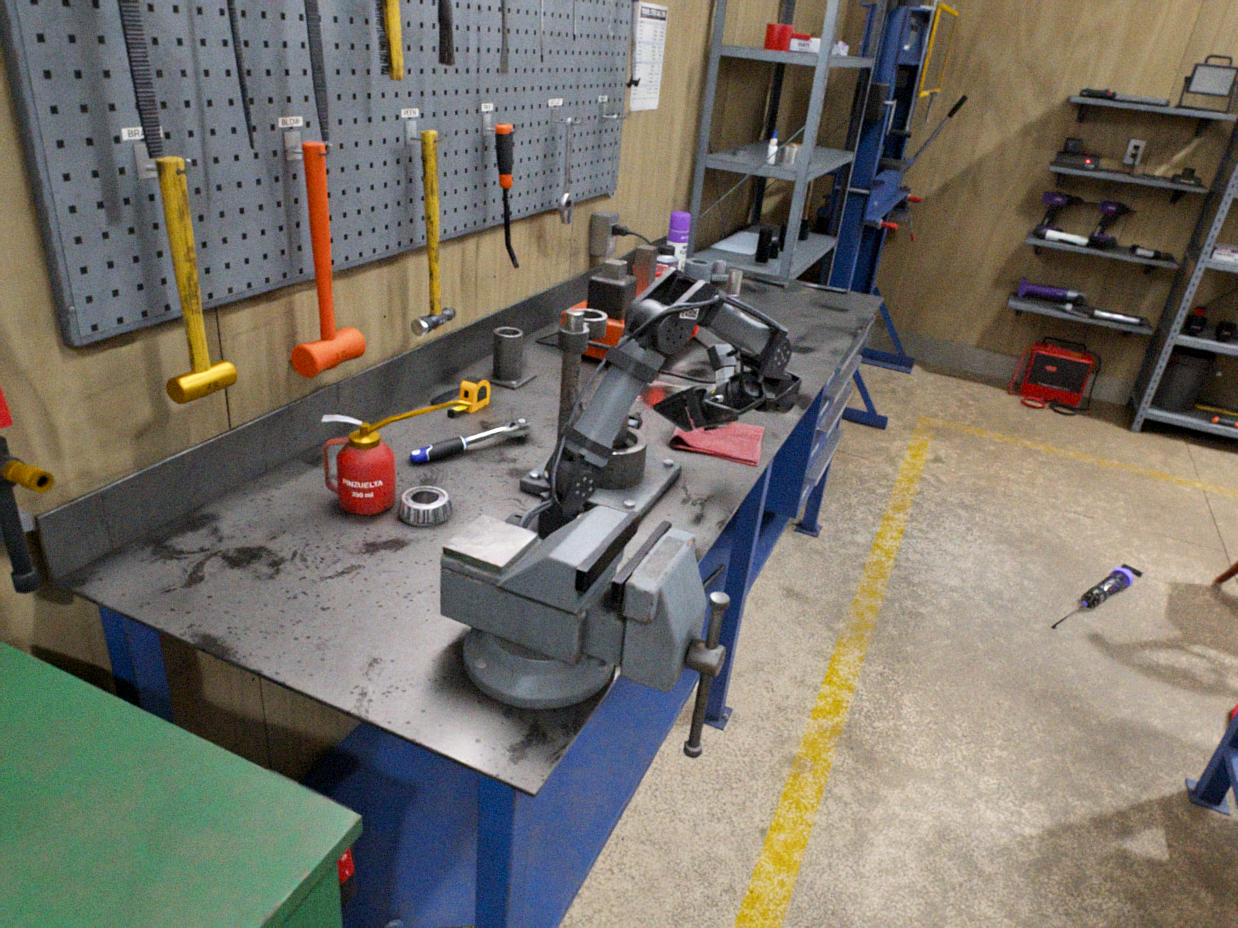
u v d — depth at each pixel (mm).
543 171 2113
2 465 1020
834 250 3856
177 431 1334
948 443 4156
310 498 1425
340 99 1435
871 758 2268
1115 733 2444
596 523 1042
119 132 1101
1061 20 4321
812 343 2407
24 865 795
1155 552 3397
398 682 1062
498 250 2057
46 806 853
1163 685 2658
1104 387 4875
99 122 1074
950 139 4718
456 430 1703
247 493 1420
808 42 3064
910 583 3032
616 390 1291
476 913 1131
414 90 1598
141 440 1279
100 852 814
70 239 1080
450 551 1062
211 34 1184
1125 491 3867
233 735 1644
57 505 1182
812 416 2559
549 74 2019
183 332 1296
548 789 1836
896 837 2049
